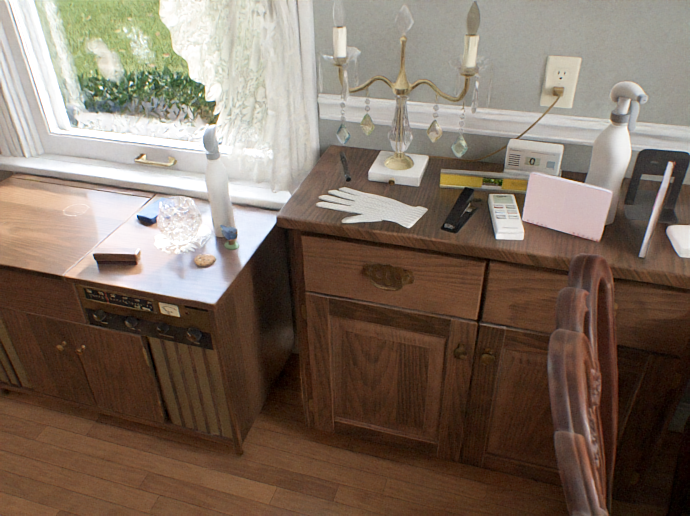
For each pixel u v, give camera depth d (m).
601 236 1.204
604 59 1.302
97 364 1.641
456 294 1.298
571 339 0.670
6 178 2.052
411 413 1.554
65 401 1.798
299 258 1.399
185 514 1.604
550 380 0.622
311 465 1.721
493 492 1.640
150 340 1.530
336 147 1.569
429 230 1.234
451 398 1.478
